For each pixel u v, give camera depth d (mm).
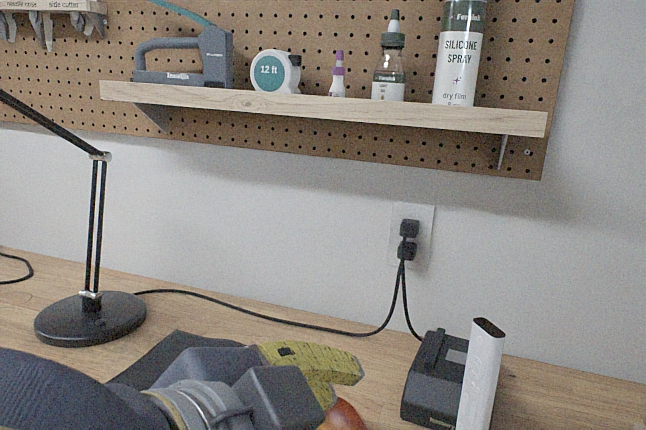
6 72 942
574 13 630
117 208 967
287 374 226
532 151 669
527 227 719
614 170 662
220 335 766
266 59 685
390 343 772
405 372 698
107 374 653
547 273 726
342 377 326
